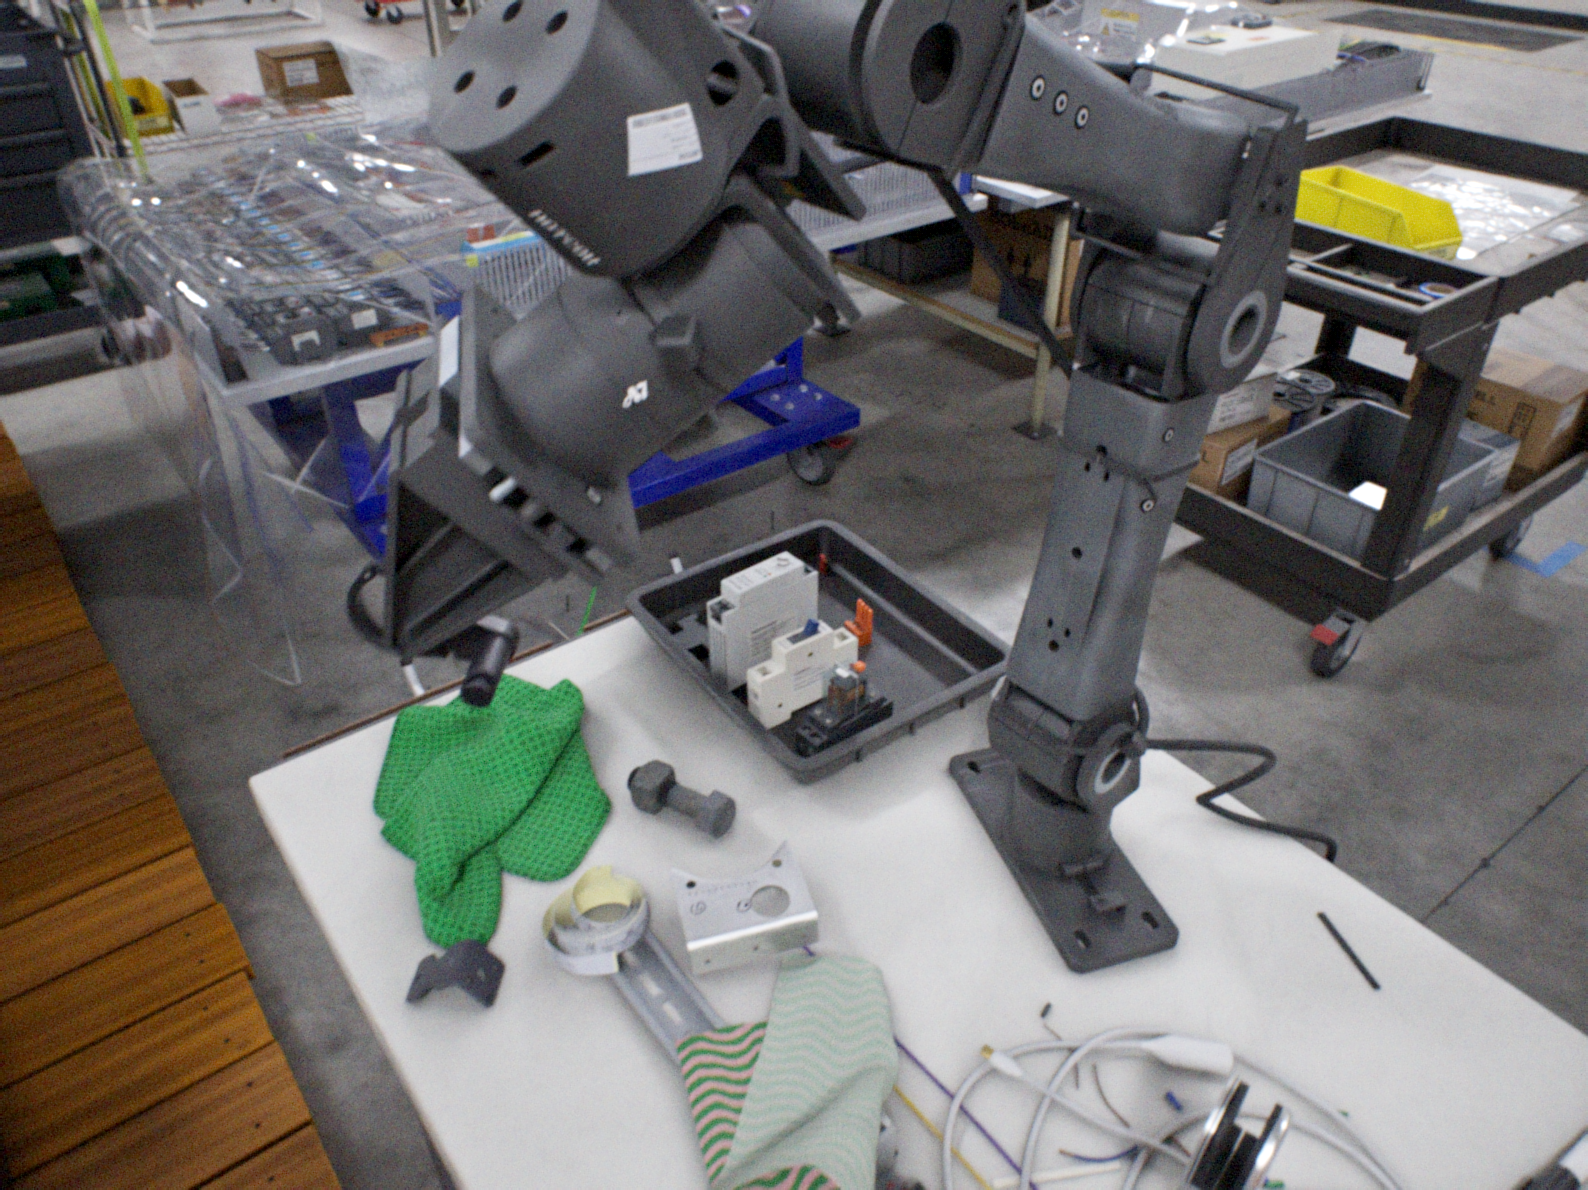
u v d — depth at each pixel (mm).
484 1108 629
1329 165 2487
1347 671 2309
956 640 938
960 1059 651
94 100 3760
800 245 355
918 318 3809
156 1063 1487
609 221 311
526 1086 639
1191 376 544
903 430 3162
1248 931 722
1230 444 2323
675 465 2541
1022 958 706
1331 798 2025
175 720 2205
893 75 350
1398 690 2261
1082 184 436
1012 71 379
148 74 6971
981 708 895
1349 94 3146
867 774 837
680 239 326
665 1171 600
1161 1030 660
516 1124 621
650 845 782
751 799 817
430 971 687
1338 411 2396
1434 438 1912
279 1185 1357
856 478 2948
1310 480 2164
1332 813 1995
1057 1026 668
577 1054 655
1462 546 2219
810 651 856
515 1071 646
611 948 695
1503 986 689
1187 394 565
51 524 2559
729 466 2593
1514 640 2389
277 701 2249
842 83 355
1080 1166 600
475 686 409
